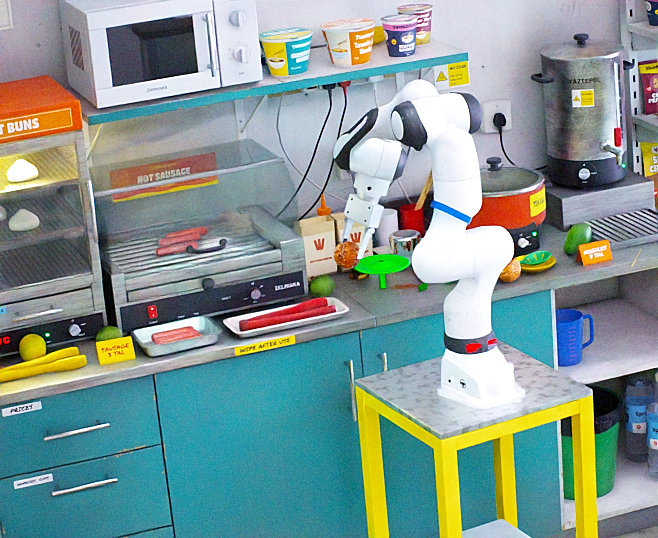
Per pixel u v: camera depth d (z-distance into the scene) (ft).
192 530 16.180
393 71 16.541
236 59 15.965
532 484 17.283
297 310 16.291
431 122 14.637
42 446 15.480
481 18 17.978
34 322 15.847
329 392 16.282
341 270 17.306
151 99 16.065
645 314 18.696
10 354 15.864
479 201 14.690
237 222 16.230
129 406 15.659
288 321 16.096
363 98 17.775
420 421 14.651
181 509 16.088
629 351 17.818
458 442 14.489
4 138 15.295
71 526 15.768
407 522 16.919
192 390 15.822
